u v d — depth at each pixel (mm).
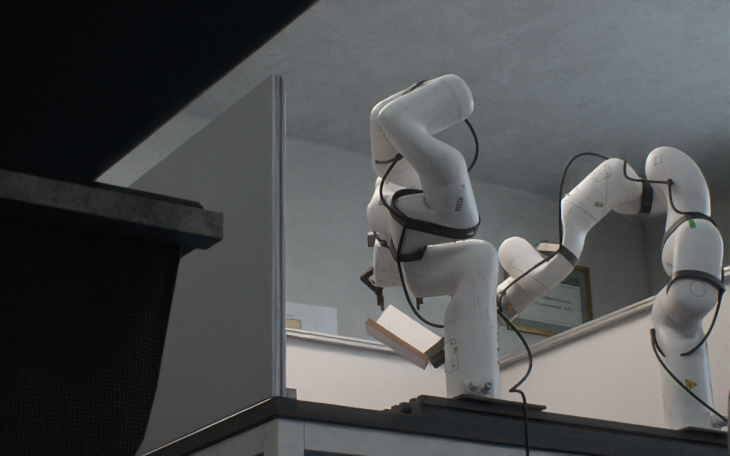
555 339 4121
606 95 5132
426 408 2609
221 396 2582
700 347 3031
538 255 3273
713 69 4965
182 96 917
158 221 793
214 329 2646
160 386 2794
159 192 2946
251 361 2512
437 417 2607
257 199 2591
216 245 2695
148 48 858
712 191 5936
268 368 2459
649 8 4576
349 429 2504
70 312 786
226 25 835
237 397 2532
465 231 2759
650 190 3306
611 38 4750
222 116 2764
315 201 5388
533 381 4196
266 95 2629
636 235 6198
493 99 5143
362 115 5241
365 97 5109
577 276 5940
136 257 814
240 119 2699
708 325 3668
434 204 2740
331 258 5352
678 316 3022
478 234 5748
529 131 5393
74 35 842
